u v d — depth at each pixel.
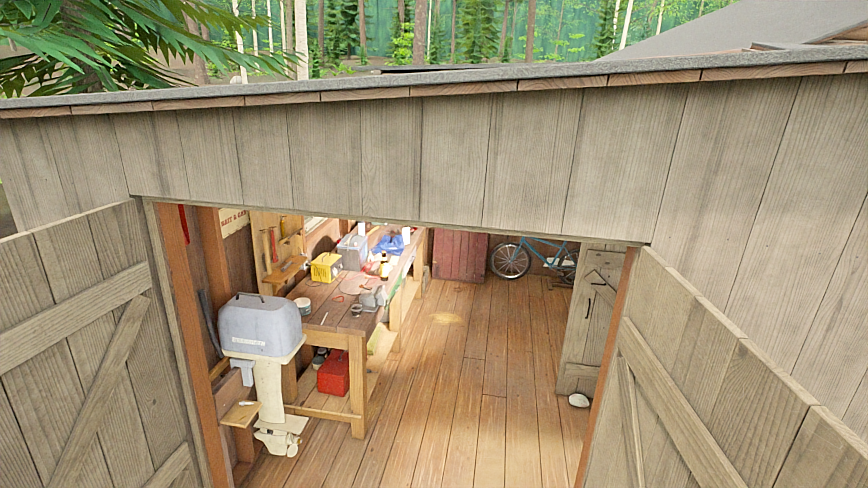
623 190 1.111
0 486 1.047
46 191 1.392
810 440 0.599
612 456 1.255
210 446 1.891
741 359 0.743
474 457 2.951
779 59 0.766
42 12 4.979
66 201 1.395
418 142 1.149
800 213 1.065
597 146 1.082
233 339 2.156
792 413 0.631
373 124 1.150
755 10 6.991
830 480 0.566
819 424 0.586
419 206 1.218
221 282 2.312
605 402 1.328
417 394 3.493
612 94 1.035
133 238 1.347
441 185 1.181
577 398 3.426
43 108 1.062
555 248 5.463
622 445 1.192
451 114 1.110
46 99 1.019
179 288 1.606
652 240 1.145
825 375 1.204
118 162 1.313
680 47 6.228
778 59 0.766
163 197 1.333
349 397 3.113
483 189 1.167
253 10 31.338
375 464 2.866
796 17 4.457
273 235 2.697
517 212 1.175
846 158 1.007
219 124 1.218
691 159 1.059
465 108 1.099
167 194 1.326
